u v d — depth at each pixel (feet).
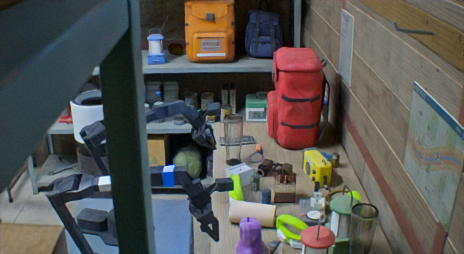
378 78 5.616
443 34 3.593
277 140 7.469
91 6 0.895
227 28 10.213
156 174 4.437
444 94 3.785
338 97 7.667
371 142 5.930
